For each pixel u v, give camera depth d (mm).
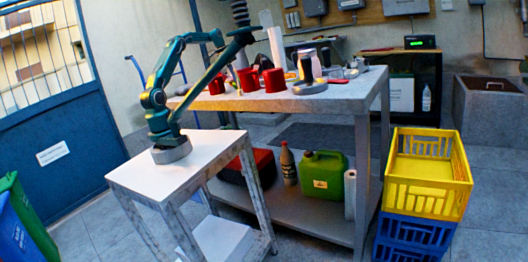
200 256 596
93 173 1810
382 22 2047
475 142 1358
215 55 2989
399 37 2006
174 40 718
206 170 635
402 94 1944
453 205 558
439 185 570
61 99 1529
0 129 1097
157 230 1351
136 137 2208
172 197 524
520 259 504
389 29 2034
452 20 1596
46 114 1441
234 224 970
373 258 853
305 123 2585
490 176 1030
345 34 2352
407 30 1924
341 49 2391
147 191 543
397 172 898
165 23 2348
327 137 2132
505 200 822
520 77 1078
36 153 1376
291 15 2554
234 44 438
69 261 1088
